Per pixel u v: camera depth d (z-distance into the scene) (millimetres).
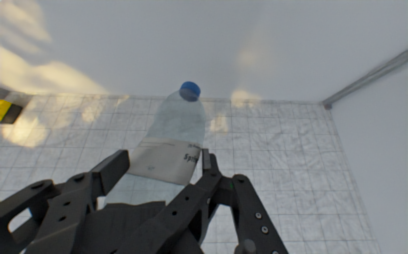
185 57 354
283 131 506
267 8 248
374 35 295
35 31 292
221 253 363
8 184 397
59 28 285
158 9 251
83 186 79
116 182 113
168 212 59
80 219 55
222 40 308
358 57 351
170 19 267
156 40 310
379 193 389
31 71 407
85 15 261
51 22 274
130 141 463
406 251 335
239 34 295
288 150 480
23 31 292
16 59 364
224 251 365
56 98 508
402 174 345
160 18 265
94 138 460
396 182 356
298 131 510
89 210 72
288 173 450
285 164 461
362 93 437
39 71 407
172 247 52
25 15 262
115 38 306
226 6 246
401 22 270
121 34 297
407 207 335
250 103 545
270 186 432
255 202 71
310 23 272
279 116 529
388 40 306
